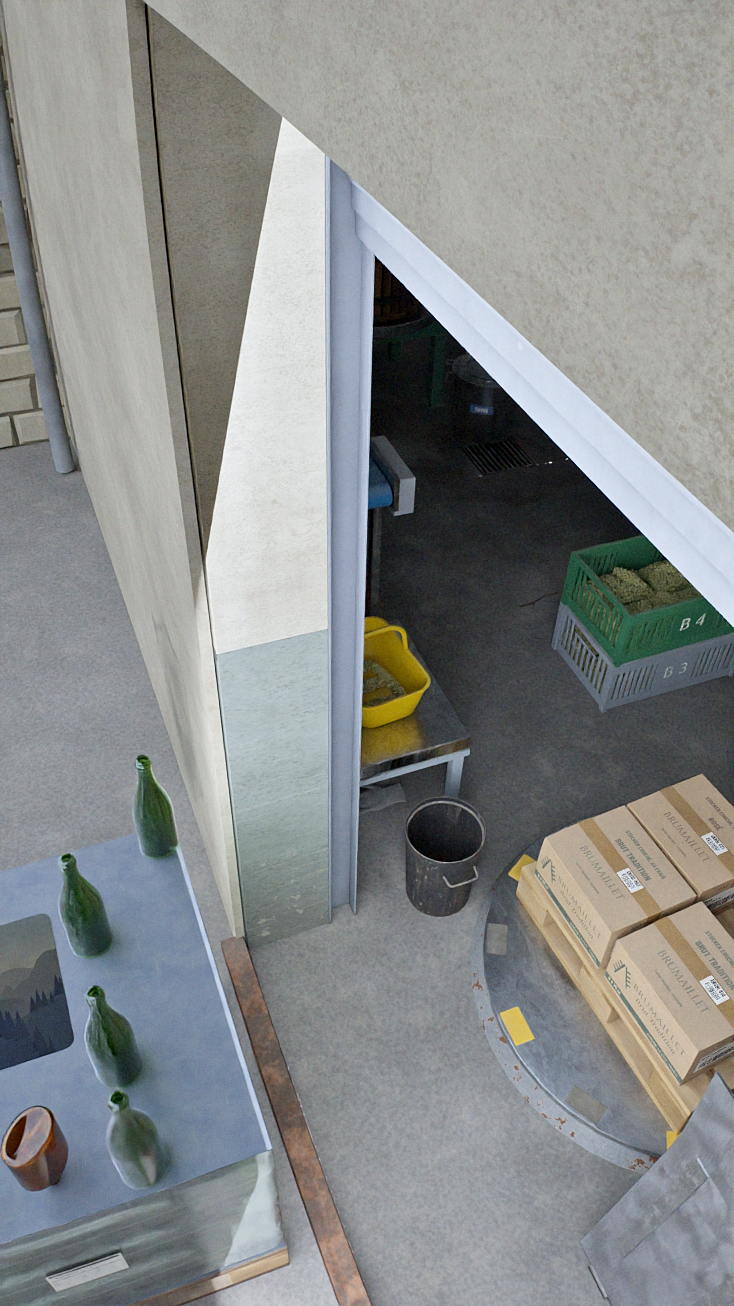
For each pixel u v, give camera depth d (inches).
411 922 118.61
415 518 179.44
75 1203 67.02
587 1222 95.34
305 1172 95.68
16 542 168.00
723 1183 74.07
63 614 155.39
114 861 87.60
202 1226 77.29
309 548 78.57
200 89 53.71
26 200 160.24
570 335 18.46
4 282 168.01
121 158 61.38
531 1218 95.42
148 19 50.89
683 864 107.30
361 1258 92.02
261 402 68.32
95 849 88.41
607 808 132.88
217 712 87.97
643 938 100.41
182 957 81.22
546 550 174.41
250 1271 88.15
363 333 69.05
